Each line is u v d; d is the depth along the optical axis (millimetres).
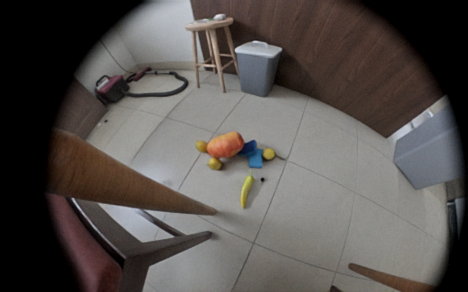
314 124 729
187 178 583
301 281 455
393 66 355
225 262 474
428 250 470
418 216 557
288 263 481
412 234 516
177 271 445
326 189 593
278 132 690
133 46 702
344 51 443
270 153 572
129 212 509
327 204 569
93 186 69
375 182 622
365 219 549
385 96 518
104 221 140
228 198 561
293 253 495
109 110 769
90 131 679
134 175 121
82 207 123
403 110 504
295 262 483
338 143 693
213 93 792
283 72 734
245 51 505
